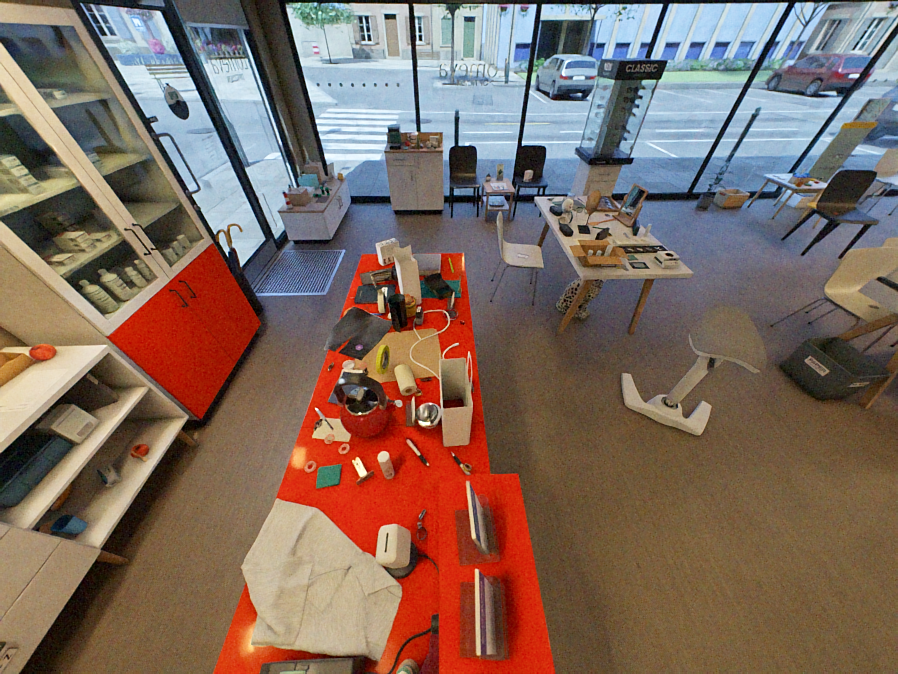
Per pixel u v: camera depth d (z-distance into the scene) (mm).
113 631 1395
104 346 1431
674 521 1710
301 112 4135
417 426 1137
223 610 1443
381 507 941
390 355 1389
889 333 2805
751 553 1607
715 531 1676
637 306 2579
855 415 2196
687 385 1936
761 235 4196
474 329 2835
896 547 1632
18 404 1206
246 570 819
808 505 1773
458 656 589
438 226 4399
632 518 1719
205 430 2100
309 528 897
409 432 1120
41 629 1185
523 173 4571
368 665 706
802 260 3723
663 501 1783
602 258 2148
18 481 1222
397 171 4216
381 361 1239
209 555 1595
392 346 1430
